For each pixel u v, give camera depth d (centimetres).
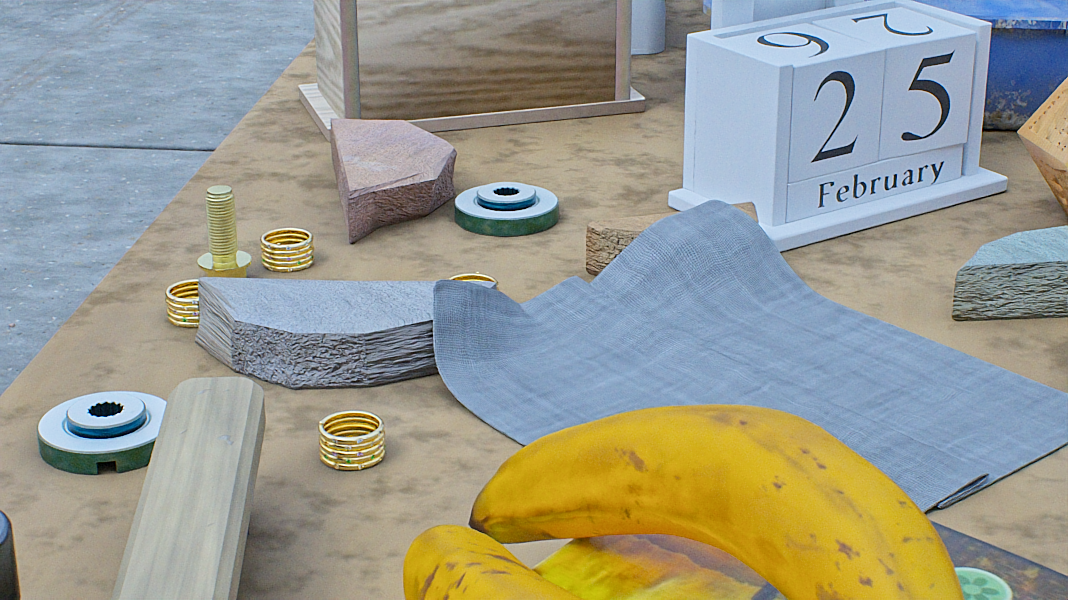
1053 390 64.0
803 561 40.0
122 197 236.2
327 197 82.5
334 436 58.8
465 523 56.1
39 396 64.1
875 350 67.1
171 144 255.4
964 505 57.0
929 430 61.3
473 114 91.3
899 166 80.0
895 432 60.3
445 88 90.3
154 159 250.0
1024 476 58.6
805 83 75.4
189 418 53.6
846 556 39.4
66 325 69.7
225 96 276.0
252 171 85.8
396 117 90.1
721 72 77.4
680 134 90.6
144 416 60.4
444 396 64.0
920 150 80.3
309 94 94.4
